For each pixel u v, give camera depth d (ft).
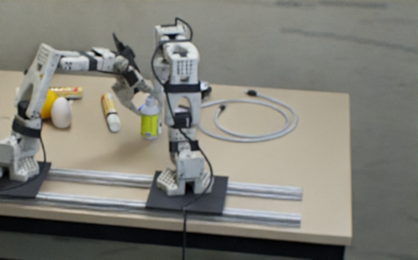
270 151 7.966
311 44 9.332
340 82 9.431
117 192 7.471
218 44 9.486
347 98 8.738
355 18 9.163
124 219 7.205
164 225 7.169
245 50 9.465
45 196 7.298
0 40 9.853
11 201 7.353
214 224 7.100
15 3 9.671
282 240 7.093
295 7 9.218
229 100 8.685
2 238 10.772
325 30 9.256
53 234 7.397
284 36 9.345
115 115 8.315
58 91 8.739
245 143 8.081
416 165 9.632
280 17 9.279
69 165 7.815
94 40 9.684
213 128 8.301
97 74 9.821
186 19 9.442
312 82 9.478
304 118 8.433
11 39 9.828
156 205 7.139
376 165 9.702
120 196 7.424
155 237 7.260
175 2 9.394
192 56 7.143
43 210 7.290
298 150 7.975
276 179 7.604
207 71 9.613
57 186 7.553
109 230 7.302
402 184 9.735
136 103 8.701
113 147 8.049
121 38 9.629
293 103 8.669
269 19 9.305
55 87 8.765
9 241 10.772
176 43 7.394
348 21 9.186
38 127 7.510
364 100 9.461
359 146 9.654
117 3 9.495
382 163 9.684
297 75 9.475
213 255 10.411
